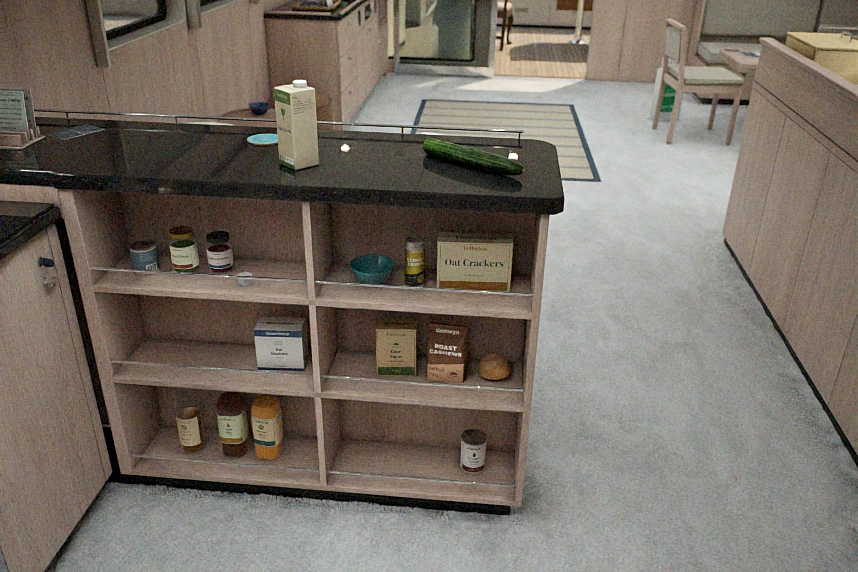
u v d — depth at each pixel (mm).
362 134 2103
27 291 1754
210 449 2293
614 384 2799
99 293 1961
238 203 2015
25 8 2538
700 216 4281
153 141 2010
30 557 1830
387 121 5914
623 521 2188
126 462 2194
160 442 2318
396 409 2279
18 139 1922
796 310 2933
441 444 2324
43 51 2651
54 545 1932
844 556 2087
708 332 3145
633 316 3252
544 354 2972
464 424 2281
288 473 2206
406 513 2197
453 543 2103
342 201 1738
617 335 3110
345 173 1813
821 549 2108
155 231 2078
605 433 2544
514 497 2136
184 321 2206
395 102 6446
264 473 2204
